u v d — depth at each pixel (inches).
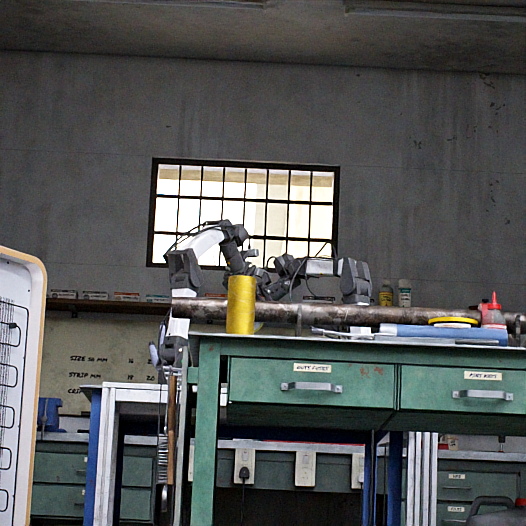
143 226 325.39
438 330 151.92
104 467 183.73
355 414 153.58
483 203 327.83
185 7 303.87
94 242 324.49
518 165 329.67
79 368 317.76
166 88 331.64
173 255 197.69
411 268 324.67
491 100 332.50
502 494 286.13
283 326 321.64
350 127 330.67
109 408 184.89
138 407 198.53
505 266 325.15
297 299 322.86
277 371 149.53
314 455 285.74
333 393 149.20
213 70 332.67
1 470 168.25
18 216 325.31
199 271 197.47
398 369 149.95
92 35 321.65
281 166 329.85
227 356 161.34
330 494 314.80
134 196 326.67
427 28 309.29
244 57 330.81
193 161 329.70
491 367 150.00
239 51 327.27
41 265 173.84
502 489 286.32
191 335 149.02
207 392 148.67
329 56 327.87
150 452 286.84
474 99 332.47
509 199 328.12
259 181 352.77
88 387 201.06
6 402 169.73
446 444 299.82
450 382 149.63
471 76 333.51
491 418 151.86
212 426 148.01
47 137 328.93
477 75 333.59
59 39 324.88
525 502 159.95
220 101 331.29
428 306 323.09
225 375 169.83
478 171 329.27
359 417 156.00
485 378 149.76
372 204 327.32
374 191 327.90
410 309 165.82
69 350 318.48
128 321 319.94
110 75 331.99
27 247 324.00
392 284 323.90
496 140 330.71
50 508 284.02
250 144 329.48
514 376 149.87
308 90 332.17
